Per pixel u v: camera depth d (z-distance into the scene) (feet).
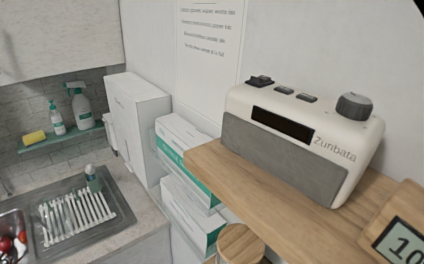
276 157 0.641
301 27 0.841
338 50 0.757
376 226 0.448
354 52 0.715
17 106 2.867
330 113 0.564
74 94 3.303
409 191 0.414
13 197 3.175
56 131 3.164
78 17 2.055
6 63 1.841
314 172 0.560
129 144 2.254
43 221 2.820
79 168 3.887
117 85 2.040
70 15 2.002
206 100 1.512
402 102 0.638
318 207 0.615
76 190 3.431
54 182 3.529
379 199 0.638
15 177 3.255
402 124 0.656
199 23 1.316
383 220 0.431
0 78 1.861
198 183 1.481
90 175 3.077
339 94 0.807
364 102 0.506
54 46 2.045
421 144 0.620
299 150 0.575
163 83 1.961
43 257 2.441
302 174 0.591
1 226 2.930
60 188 3.457
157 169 2.189
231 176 0.721
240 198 0.641
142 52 2.121
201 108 1.593
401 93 0.633
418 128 0.617
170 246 3.496
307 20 0.811
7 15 1.661
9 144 3.003
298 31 0.857
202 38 1.336
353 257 0.478
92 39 2.236
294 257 0.514
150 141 1.975
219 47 1.245
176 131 1.594
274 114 0.607
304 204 0.625
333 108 0.594
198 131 1.603
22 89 2.817
